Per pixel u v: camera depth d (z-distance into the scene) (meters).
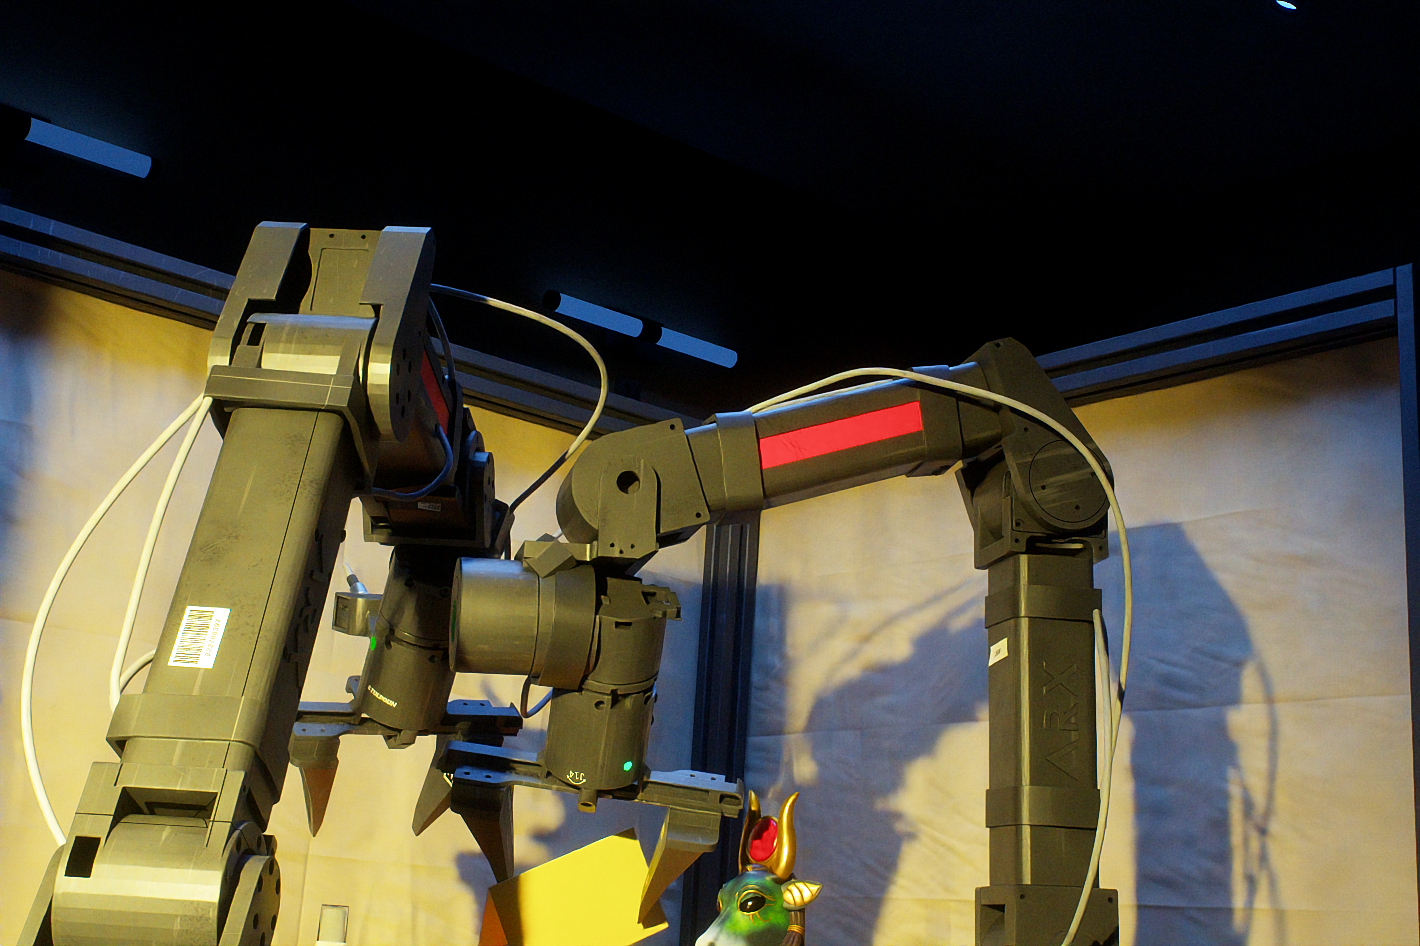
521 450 1.793
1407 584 1.315
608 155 4.620
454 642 0.972
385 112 4.208
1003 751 1.030
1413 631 1.304
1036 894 0.985
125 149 3.695
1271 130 4.505
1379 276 1.386
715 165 4.854
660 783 1.034
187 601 0.748
